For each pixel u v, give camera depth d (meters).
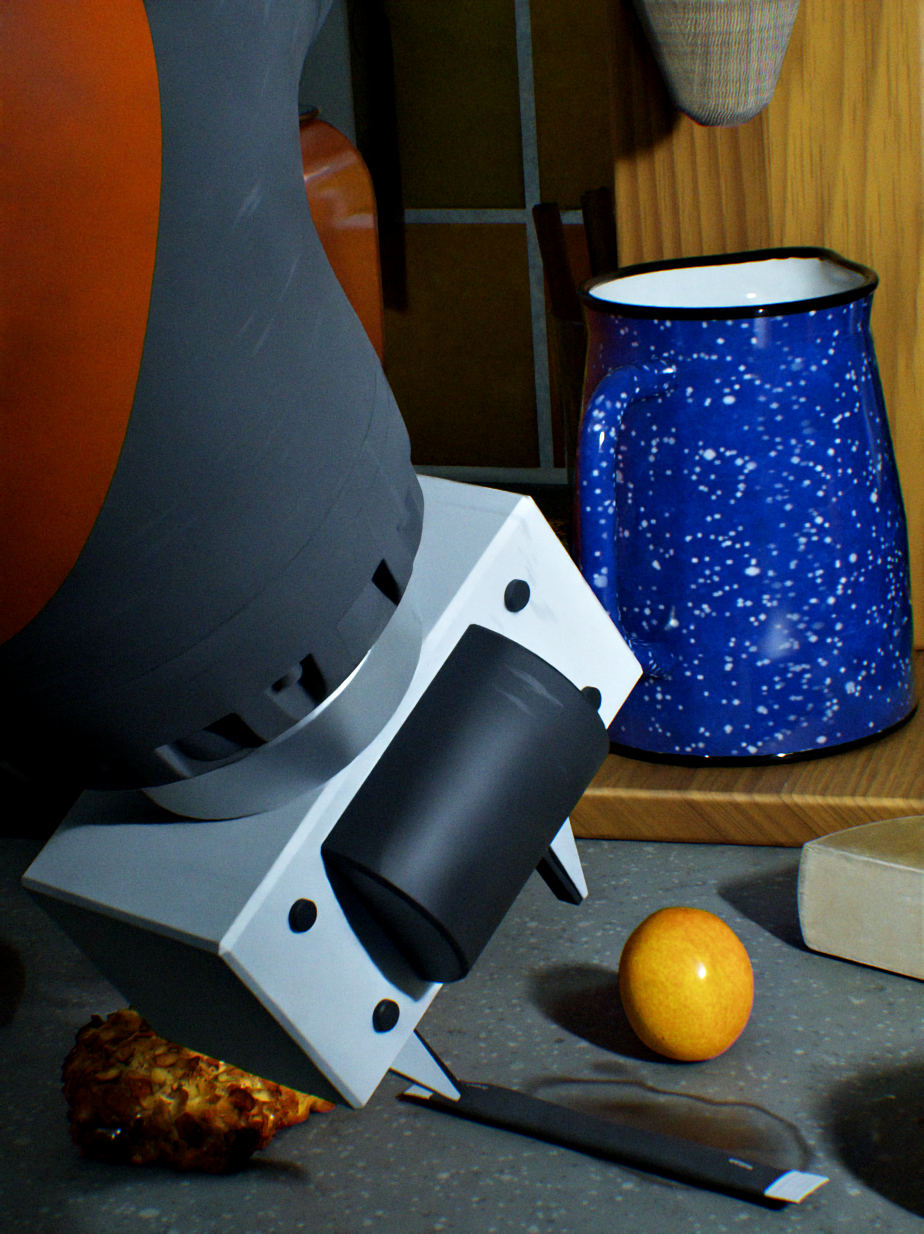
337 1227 0.705
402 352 1.358
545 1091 0.767
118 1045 0.766
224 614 0.537
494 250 1.331
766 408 0.912
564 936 0.861
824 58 0.989
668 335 0.913
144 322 0.494
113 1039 0.764
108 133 0.477
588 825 0.928
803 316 0.910
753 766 0.936
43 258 0.476
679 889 0.889
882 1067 0.768
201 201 0.495
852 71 0.988
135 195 0.483
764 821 0.913
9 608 0.521
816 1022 0.796
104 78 0.474
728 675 0.926
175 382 0.505
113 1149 0.738
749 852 0.913
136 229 0.486
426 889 0.590
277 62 0.513
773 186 1.004
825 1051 0.779
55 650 0.532
